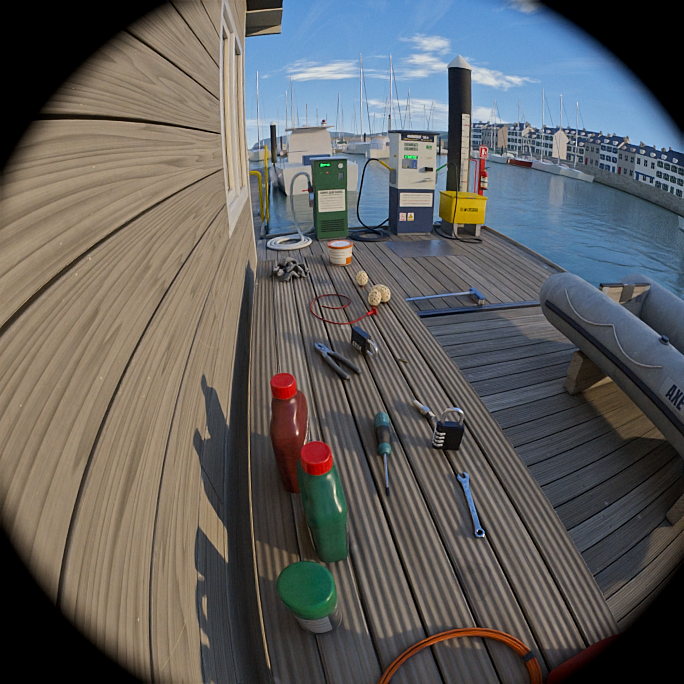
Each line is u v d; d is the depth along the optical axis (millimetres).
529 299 3262
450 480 627
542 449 1692
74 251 203
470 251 4484
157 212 409
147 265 375
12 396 123
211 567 406
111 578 171
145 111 315
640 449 1566
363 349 967
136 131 299
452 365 935
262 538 526
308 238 4804
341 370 900
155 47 288
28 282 144
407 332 1084
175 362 462
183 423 453
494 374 2267
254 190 10159
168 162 439
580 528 1243
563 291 1941
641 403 1354
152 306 388
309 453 414
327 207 4541
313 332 1085
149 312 377
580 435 1742
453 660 334
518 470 631
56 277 189
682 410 1058
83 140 188
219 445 648
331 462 419
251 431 741
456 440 673
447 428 659
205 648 268
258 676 392
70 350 197
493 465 649
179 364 480
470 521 547
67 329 195
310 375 911
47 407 159
